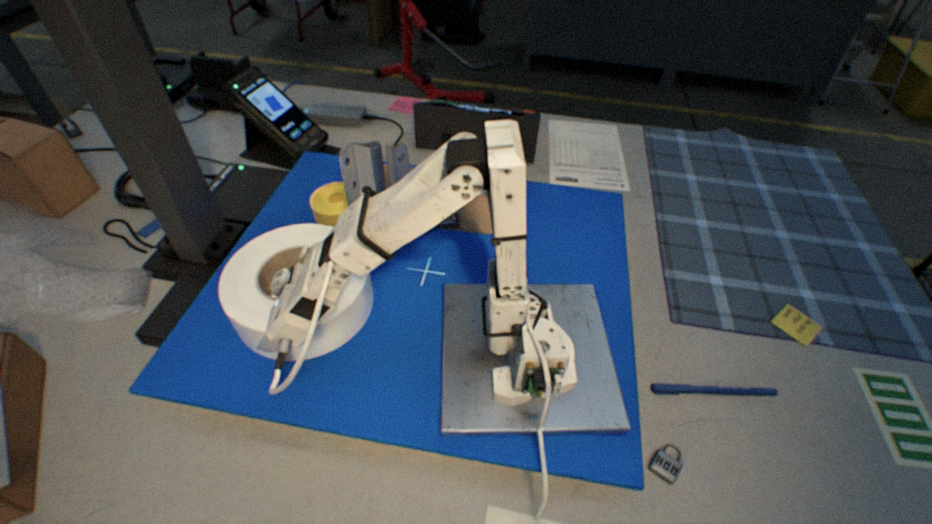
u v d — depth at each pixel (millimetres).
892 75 3015
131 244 671
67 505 438
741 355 588
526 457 433
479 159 310
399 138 888
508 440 444
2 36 1249
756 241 734
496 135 313
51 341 560
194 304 537
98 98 439
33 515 430
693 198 803
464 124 815
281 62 2995
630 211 774
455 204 319
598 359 494
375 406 462
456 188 314
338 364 492
